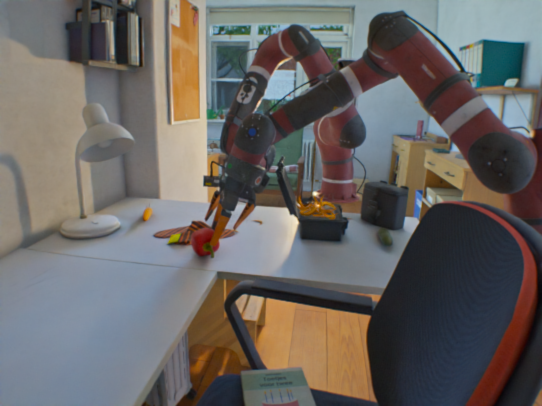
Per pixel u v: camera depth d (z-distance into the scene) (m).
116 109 1.490
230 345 1.590
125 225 1.222
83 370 0.552
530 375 0.267
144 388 0.530
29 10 0.949
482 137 0.697
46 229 1.128
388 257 1.023
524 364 0.271
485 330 0.362
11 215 0.973
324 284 0.875
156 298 0.780
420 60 0.756
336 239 1.123
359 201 4.387
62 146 1.180
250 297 1.698
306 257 1.007
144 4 1.391
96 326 0.672
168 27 1.524
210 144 3.806
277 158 4.179
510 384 0.276
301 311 2.044
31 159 1.041
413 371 0.549
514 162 0.674
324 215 1.157
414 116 4.382
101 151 1.075
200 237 0.972
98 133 0.947
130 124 1.529
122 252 1.008
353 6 4.257
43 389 0.499
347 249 1.071
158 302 0.765
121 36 1.278
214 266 0.938
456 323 0.474
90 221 1.155
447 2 3.658
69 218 1.243
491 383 0.272
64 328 0.657
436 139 3.593
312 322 1.944
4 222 0.946
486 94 2.747
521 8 2.197
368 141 4.547
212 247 0.988
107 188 1.467
